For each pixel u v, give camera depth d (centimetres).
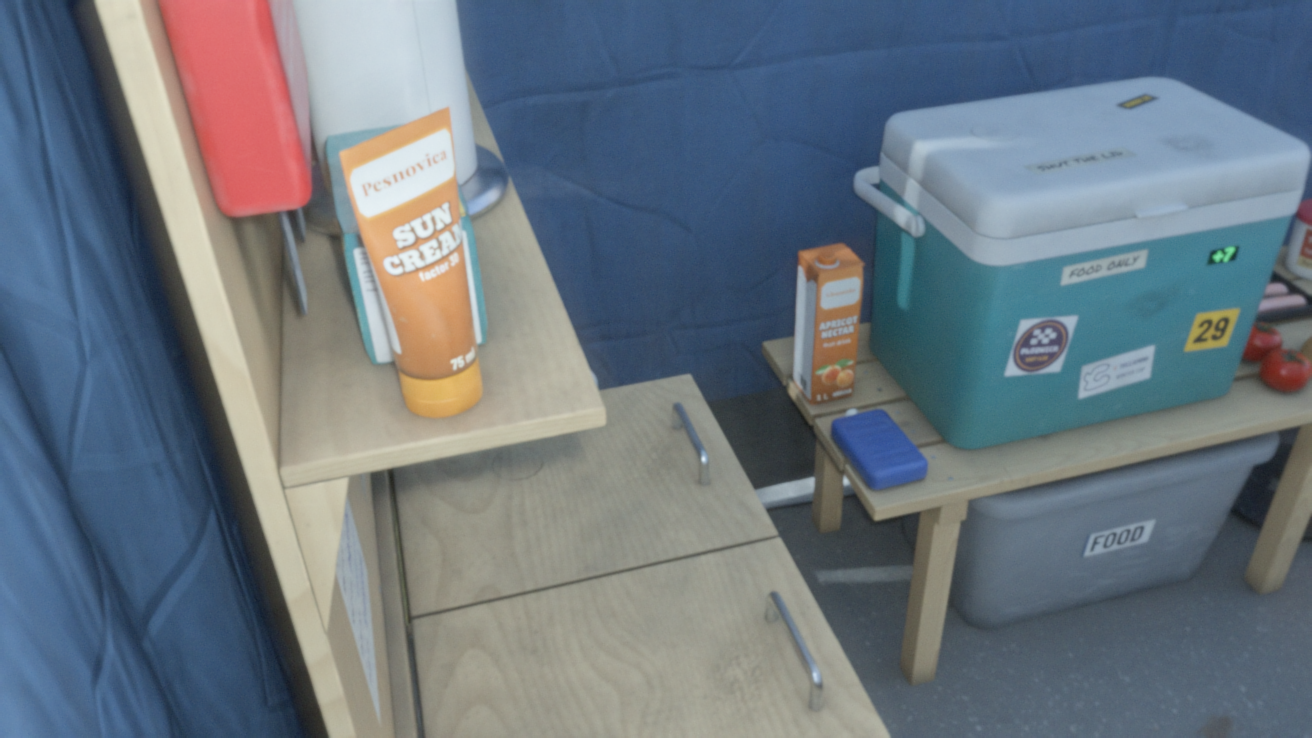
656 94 155.2
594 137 155.8
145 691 59.3
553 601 98.3
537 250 66.5
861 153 171.5
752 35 153.7
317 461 49.9
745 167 164.4
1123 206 131.6
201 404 85.7
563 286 167.8
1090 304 139.0
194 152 43.1
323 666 56.6
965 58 166.1
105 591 56.1
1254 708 159.4
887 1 158.0
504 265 65.0
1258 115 186.5
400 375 52.0
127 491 67.6
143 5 38.4
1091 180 130.4
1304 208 181.7
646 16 148.6
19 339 57.4
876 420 149.8
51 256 59.4
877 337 165.8
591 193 160.6
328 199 70.7
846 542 191.4
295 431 51.8
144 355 69.7
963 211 132.9
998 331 137.2
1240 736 155.5
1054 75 171.5
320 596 54.1
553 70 149.6
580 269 167.4
